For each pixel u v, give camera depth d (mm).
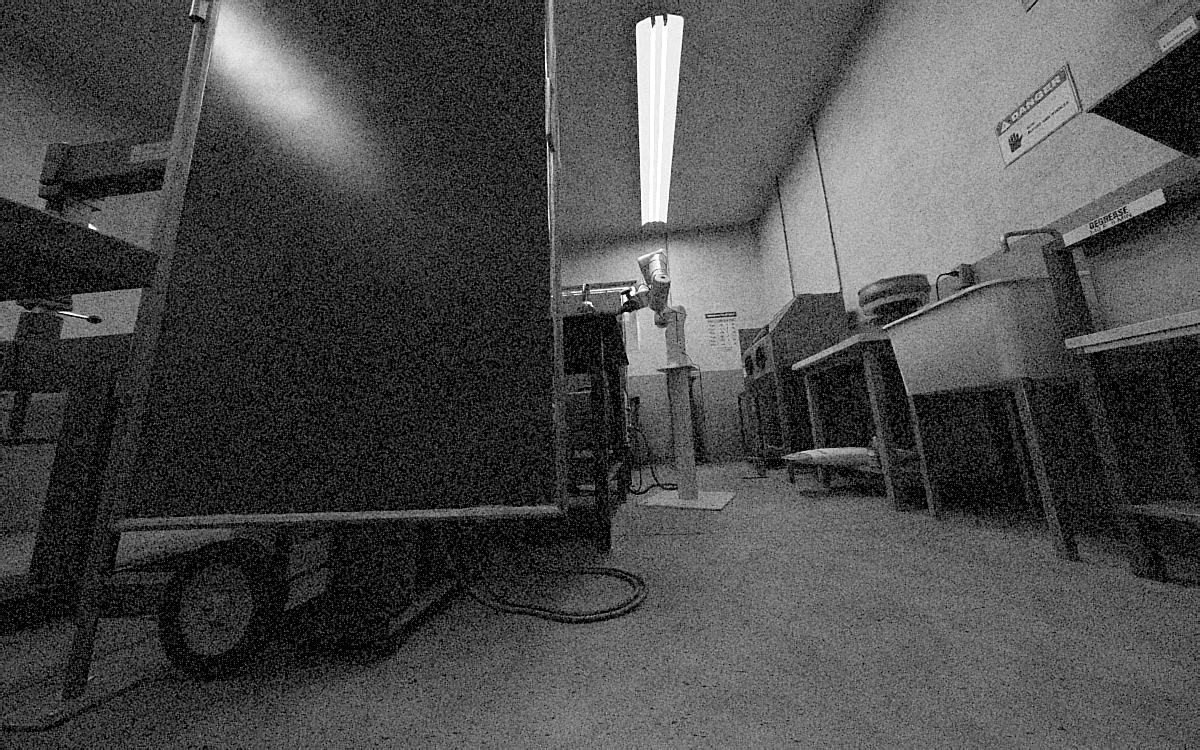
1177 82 1044
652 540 1417
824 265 3297
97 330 2712
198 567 717
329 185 773
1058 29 1412
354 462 659
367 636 720
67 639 864
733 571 1071
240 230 775
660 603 894
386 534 807
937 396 2117
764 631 749
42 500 2417
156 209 3093
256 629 682
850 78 2735
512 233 709
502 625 827
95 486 1051
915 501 1858
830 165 3088
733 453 4605
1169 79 1033
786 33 2649
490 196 729
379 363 689
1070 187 1407
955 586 906
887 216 2435
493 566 1216
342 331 709
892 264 2417
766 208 4641
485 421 648
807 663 642
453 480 635
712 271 5054
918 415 1567
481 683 633
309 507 653
